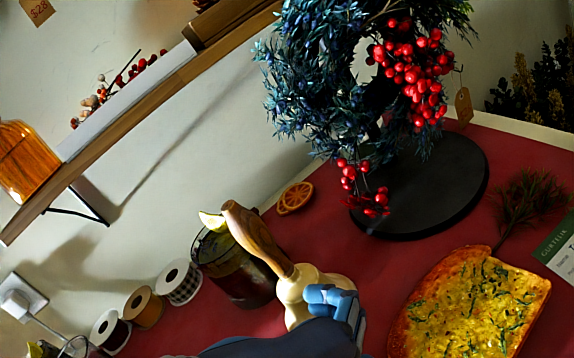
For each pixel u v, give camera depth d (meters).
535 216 0.244
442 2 0.247
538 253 0.220
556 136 0.287
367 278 0.311
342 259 0.349
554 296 0.188
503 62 0.693
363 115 0.295
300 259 0.386
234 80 0.479
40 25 0.318
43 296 0.454
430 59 0.256
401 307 0.251
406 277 0.286
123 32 0.400
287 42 0.237
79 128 0.307
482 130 0.366
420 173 0.355
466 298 0.219
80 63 0.391
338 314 0.183
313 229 0.414
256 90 0.496
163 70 0.323
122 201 0.470
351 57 0.256
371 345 0.254
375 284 0.301
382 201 0.273
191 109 0.469
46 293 0.460
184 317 0.416
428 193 0.329
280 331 0.318
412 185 0.350
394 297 0.278
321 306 0.232
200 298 0.430
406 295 0.272
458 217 0.294
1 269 0.419
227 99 0.484
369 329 0.267
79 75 0.395
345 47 0.247
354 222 0.378
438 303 0.231
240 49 0.468
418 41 0.232
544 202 0.246
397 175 0.376
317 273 0.285
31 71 0.366
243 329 0.347
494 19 0.642
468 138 0.358
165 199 0.495
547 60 0.680
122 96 0.315
